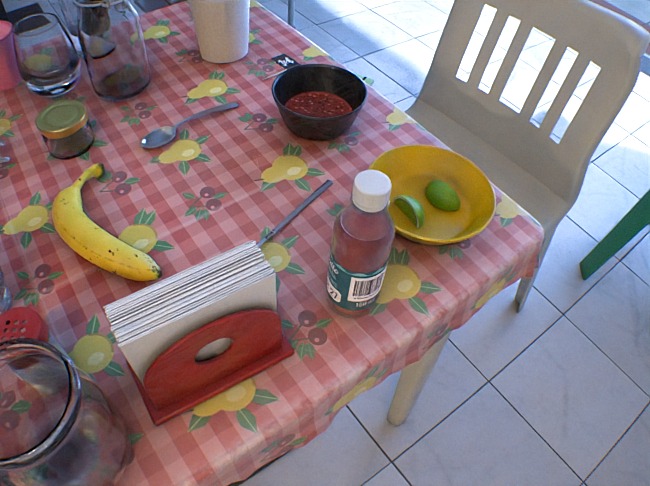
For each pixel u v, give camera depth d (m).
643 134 1.915
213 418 0.395
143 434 0.382
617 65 0.798
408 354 0.483
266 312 0.370
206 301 0.336
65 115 0.552
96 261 0.459
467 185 0.554
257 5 0.830
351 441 1.109
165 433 0.384
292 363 0.430
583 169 0.925
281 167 0.580
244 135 0.612
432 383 1.208
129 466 0.365
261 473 1.052
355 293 0.423
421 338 0.473
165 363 0.341
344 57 2.096
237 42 0.690
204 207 0.535
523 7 0.905
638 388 1.214
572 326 1.327
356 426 1.132
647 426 1.148
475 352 1.266
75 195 0.507
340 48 2.141
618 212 1.618
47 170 0.558
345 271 0.404
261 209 0.538
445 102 1.117
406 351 0.472
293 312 0.462
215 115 0.634
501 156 1.065
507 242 0.529
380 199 0.351
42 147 0.583
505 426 1.144
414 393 1.024
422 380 0.994
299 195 0.554
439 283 0.491
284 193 0.554
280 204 0.544
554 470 1.078
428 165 0.571
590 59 0.841
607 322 1.340
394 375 1.217
